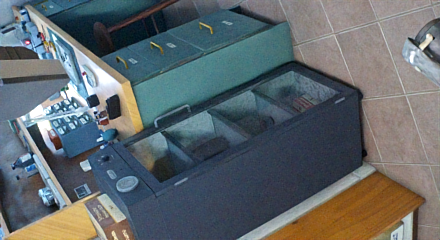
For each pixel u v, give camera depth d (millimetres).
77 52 2755
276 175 2219
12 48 140
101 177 2122
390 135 2296
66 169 2965
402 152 2269
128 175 2068
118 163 2153
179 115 2394
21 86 131
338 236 2172
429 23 373
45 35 3446
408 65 2022
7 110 143
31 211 2677
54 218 2294
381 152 2401
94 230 2422
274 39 2600
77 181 2843
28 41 4062
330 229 2217
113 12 3728
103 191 2240
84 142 3072
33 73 136
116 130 2673
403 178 2333
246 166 2119
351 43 2270
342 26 2273
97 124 3065
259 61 2599
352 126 2358
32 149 2950
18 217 2650
